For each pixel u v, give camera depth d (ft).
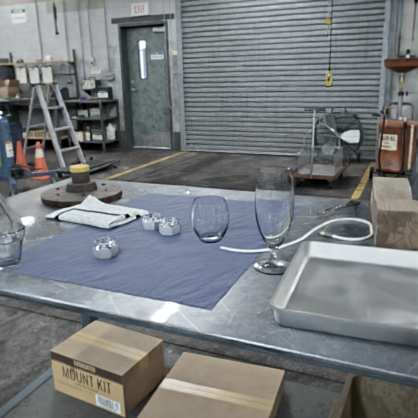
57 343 7.404
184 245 3.493
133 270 3.067
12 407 4.936
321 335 2.262
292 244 3.466
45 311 8.429
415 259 2.965
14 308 8.568
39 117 29.467
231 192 5.027
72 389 5.039
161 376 5.265
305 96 22.432
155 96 26.380
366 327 2.175
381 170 16.755
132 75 26.620
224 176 19.144
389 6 19.970
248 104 23.631
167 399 4.639
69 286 2.862
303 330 2.310
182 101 24.967
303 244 3.156
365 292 2.680
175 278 2.930
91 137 26.487
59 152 20.561
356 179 18.034
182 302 2.619
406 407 4.324
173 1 24.002
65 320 8.099
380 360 2.056
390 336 2.150
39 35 27.747
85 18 26.309
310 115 22.540
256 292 2.722
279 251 3.337
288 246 3.428
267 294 2.694
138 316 2.484
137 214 4.184
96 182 5.349
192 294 2.711
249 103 23.599
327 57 21.572
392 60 15.916
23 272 3.079
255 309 2.527
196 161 22.601
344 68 21.415
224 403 4.563
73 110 28.268
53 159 24.155
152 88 26.326
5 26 28.698
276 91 22.931
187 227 3.903
